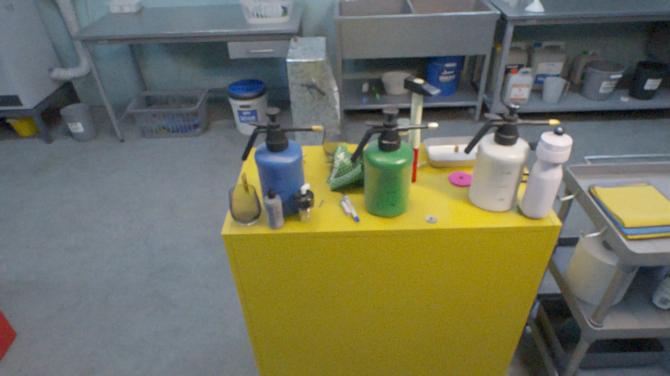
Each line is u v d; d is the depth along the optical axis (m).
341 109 3.516
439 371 1.536
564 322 1.675
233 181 3.036
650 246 1.220
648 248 1.214
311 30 3.717
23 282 2.329
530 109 3.441
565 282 1.500
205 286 2.264
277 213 1.106
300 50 2.732
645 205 1.303
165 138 3.573
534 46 3.584
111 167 3.238
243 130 3.550
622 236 1.247
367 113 3.819
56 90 3.709
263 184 1.128
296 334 1.398
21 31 3.300
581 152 3.189
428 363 1.504
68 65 3.896
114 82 3.996
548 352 1.707
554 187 1.063
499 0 3.308
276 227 1.131
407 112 3.809
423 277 1.234
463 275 1.229
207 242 2.536
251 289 1.263
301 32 3.657
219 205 2.819
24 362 1.938
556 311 1.826
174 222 2.694
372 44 3.180
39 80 3.481
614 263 1.358
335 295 1.280
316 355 1.472
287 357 1.478
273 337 1.408
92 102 4.117
